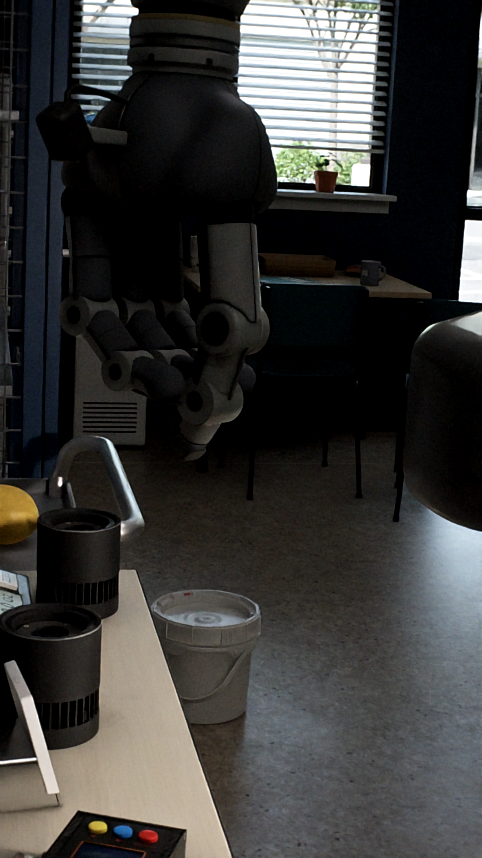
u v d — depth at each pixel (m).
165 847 0.811
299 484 5.235
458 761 2.996
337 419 6.177
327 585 4.106
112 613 1.278
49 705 0.998
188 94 0.697
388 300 5.330
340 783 2.868
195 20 0.695
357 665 3.507
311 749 3.020
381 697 3.317
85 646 0.997
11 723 0.950
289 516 4.804
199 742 3.025
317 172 5.864
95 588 1.259
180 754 1.007
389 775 2.915
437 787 2.871
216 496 5.008
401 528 4.731
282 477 5.324
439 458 0.557
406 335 5.372
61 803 0.916
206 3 0.695
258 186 0.703
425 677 3.452
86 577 1.250
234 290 0.701
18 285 2.811
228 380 0.717
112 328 0.722
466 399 0.541
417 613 3.908
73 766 0.979
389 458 5.721
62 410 5.933
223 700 3.112
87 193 0.719
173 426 0.731
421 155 5.981
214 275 0.703
